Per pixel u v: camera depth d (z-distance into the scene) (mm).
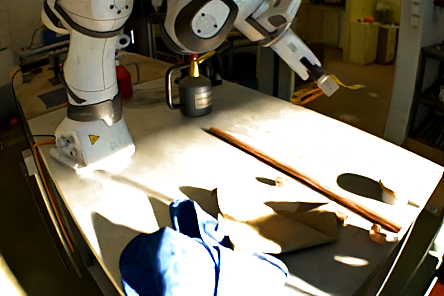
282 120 831
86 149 621
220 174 622
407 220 478
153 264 365
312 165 640
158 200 556
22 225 1679
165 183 600
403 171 607
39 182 1083
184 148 714
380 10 4852
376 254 422
